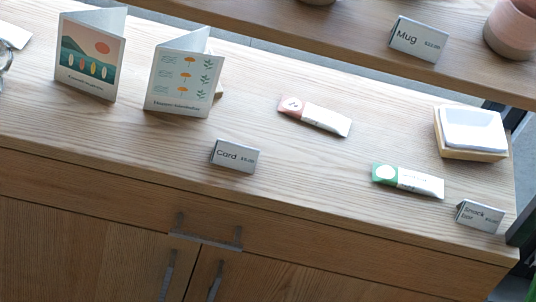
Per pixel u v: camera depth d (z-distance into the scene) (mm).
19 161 1399
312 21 1199
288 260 1535
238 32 1179
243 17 1169
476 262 1486
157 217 1476
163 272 1602
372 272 1538
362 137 1546
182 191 1417
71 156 1377
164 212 1464
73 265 1613
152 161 1396
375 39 1210
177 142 1433
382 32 1223
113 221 1500
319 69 1622
